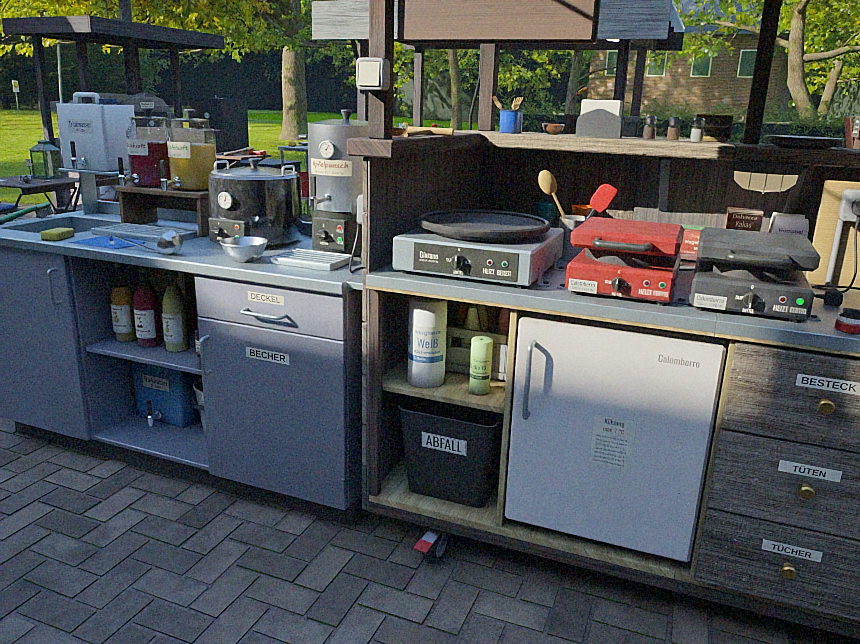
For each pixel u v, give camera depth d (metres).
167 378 2.641
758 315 1.631
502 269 1.777
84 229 2.886
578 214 2.431
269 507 2.399
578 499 1.856
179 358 2.422
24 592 1.941
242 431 2.279
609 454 1.788
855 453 1.547
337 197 2.212
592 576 2.092
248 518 2.329
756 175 2.117
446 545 2.157
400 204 2.040
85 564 2.067
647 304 1.692
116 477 2.549
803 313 1.553
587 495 1.843
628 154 2.258
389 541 2.235
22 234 2.478
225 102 7.817
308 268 2.111
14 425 2.910
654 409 1.711
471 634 1.848
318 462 2.193
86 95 2.726
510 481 1.920
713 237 1.665
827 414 1.517
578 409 1.787
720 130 2.375
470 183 2.607
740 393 1.603
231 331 2.183
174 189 2.537
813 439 1.569
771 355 1.555
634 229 1.738
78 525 2.254
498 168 2.679
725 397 1.642
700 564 1.753
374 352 1.974
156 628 1.829
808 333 1.513
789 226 2.172
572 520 1.880
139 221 2.723
